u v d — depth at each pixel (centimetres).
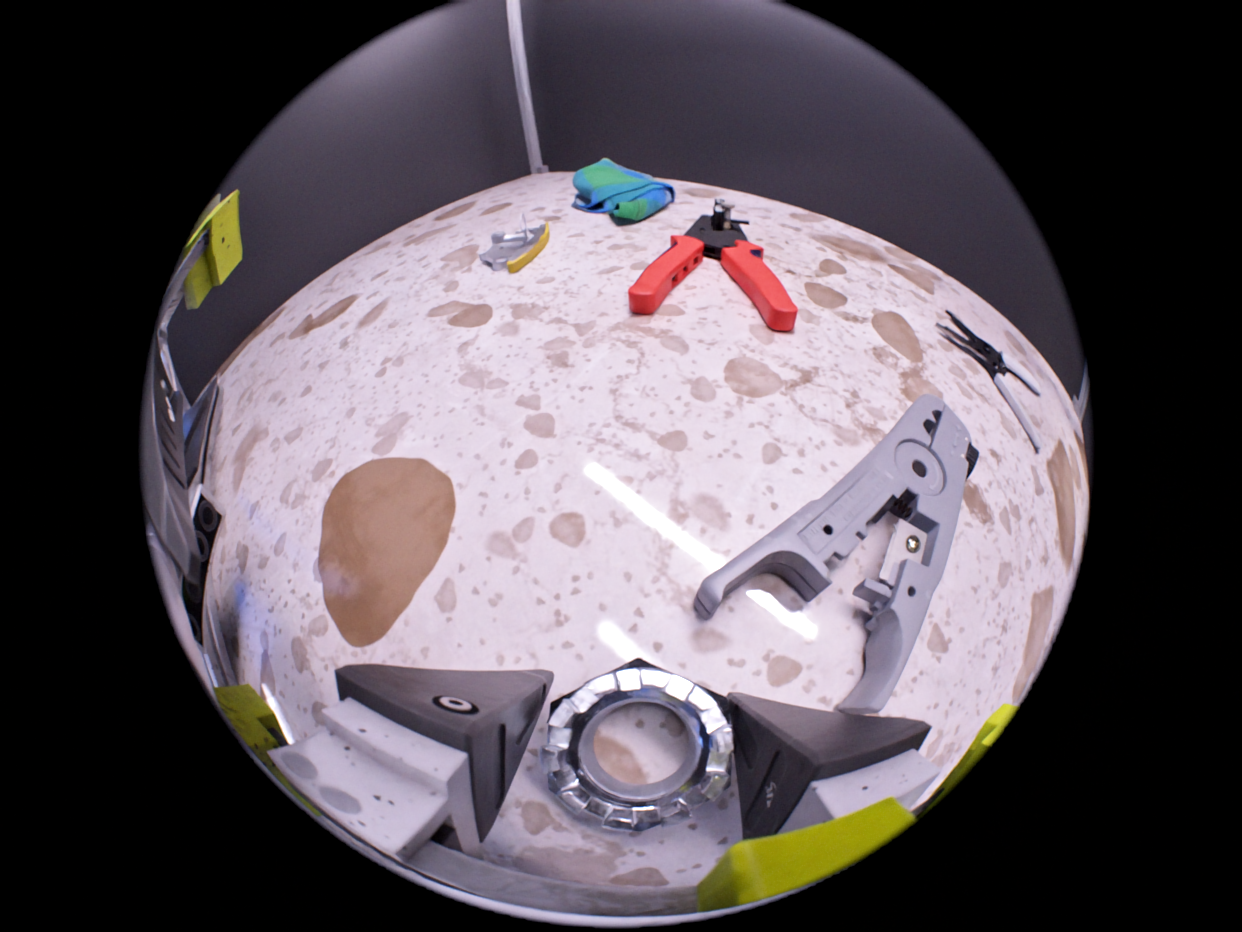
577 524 14.0
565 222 36.8
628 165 51.9
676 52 29.1
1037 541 9.2
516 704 5.9
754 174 39.6
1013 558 9.5
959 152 13.0
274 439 19.5
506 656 11.0
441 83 36.6
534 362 20.4
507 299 25.8
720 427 16.3
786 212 37.0
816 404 16.7
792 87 24.9
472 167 55.4
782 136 32.3
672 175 48.4
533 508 14.6
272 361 28.1
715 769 6.6
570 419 17.4
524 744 6.5
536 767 8.5
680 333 21.0
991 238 18.7
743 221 28.5
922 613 8.3
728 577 10.2
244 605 11.4
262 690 8.4
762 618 11.1
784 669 9.9
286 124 15.3
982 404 15.8
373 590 12.6
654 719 9.4
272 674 9.3
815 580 10.2
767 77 25.7
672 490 14.6
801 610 11.0
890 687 7.1
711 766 6.7
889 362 18.5
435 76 34.2
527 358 20.7
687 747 8.7
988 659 7.2
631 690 8.2
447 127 45.6
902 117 16.8
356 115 29.6
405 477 16.1
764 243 29.7
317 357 25.6
